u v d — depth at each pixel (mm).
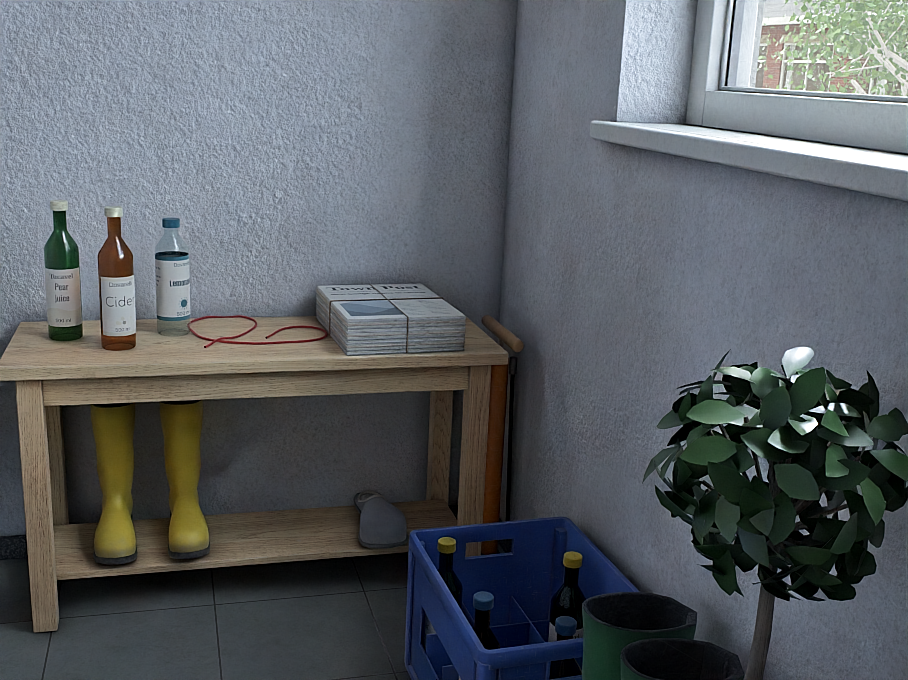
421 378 1966
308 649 1882
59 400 1796
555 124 1951
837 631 1151
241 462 2246
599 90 1748
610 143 1711
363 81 2100
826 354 1159
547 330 2023
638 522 1645
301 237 2151
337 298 2046
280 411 2239
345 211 2161
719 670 1294
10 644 1850
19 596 2015
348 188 2150
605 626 1318
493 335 2325
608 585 1680
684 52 1685
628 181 1648
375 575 2168
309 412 2257
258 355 1879
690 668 1313
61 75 1948
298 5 2028
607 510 1763
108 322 1848
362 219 2175
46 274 1883
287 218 2133
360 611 2022
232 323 2097
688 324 1469
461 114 2172
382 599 2072
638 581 1651
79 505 2176
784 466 846
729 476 846
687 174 1459
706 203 1410
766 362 1277
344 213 2162
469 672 1481
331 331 2024
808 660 1206
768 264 1267
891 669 1064
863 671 1108
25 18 1906
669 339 1526
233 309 2153
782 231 1236
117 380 1814
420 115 2150
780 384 928
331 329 2018
